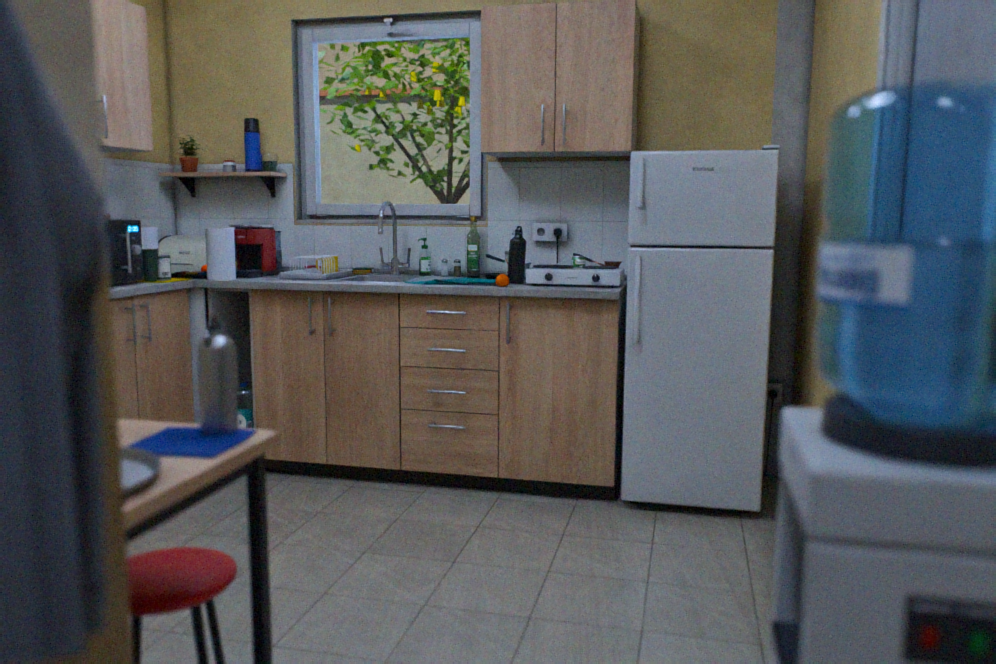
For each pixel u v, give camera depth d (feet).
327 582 8.875
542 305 11.127
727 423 10.625
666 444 10.842
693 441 10.756
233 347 5.497
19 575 2.417
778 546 4.062
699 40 12.009
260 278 12.526
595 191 12.614
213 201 14.101
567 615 8.177
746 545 9.943
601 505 11.285
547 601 8.471
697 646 7.603
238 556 9.533
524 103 11.692
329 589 8.709
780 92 11.856
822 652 3.128
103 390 3.433
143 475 4.636
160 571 5.619
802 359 11.456
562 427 11.295
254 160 13.419
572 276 11.367
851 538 3.049
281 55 13.496
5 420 2.375
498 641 7.672
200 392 5.465
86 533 2.744
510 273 11.753
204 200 14.137
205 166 14.045
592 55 11.391
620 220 12.587
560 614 8.196
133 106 11.679
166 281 11.740
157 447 5.191
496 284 11.576
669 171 10.363
